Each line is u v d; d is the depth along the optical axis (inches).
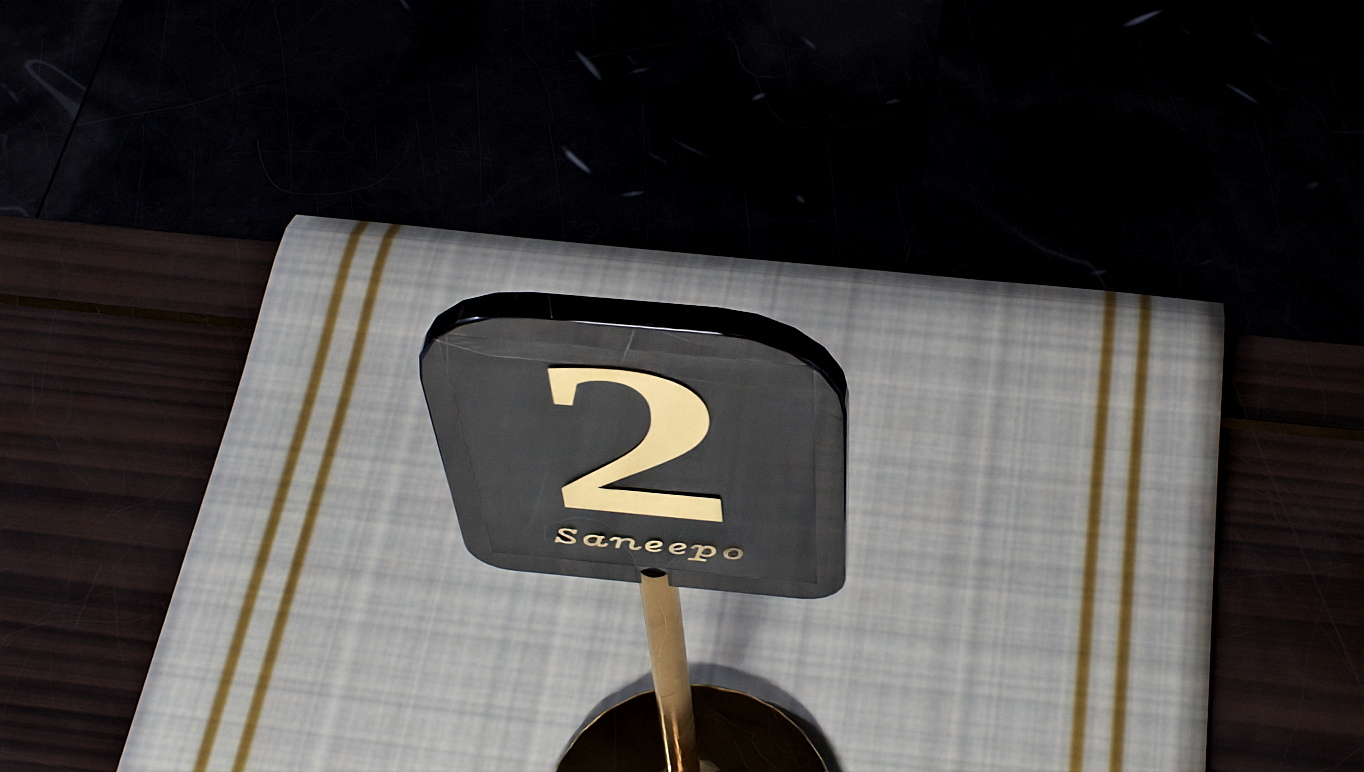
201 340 22.95
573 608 21.00
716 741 19.78
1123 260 59.67
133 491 21.99
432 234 23.44
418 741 20.32
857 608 20.85
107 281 23.43
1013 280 59.49
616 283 22.86
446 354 14.04
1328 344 22.25
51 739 20.55
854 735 20.15
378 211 61.83
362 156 62.94
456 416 14.61
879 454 21.74
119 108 64.38
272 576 21.31
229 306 23.18
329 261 23.16
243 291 23.27
